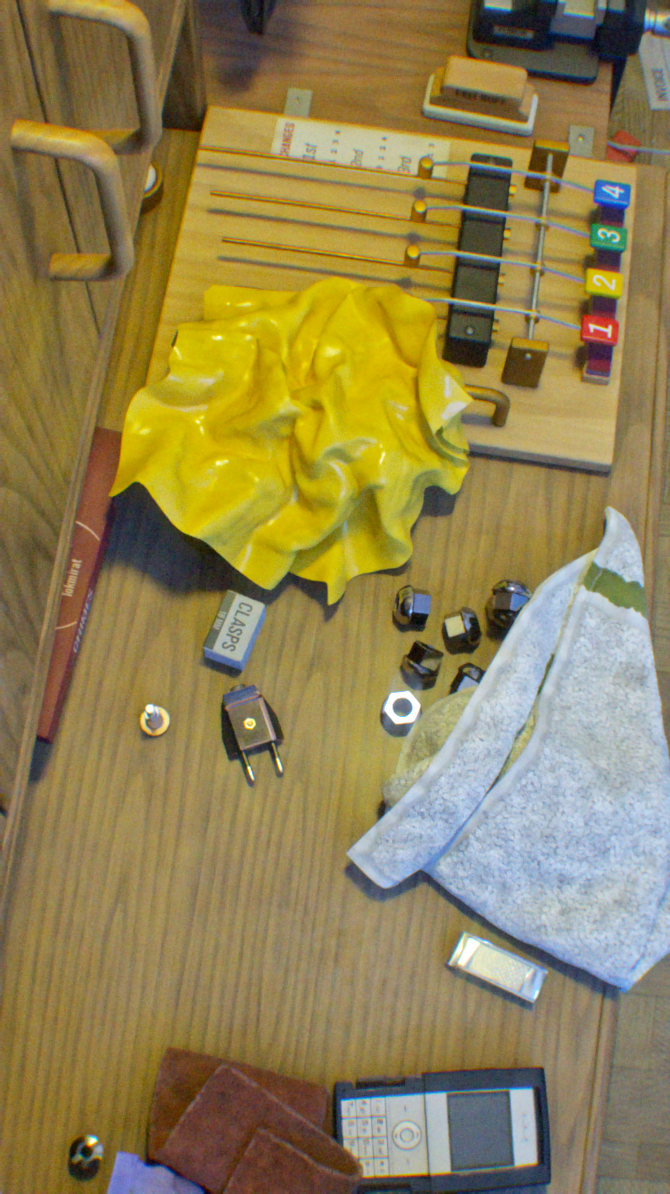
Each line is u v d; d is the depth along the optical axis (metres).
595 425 1.015
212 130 1.072
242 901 0.943
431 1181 0.876
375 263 1.044
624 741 0.954
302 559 0.985
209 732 0.972
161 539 1.007
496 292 1.001
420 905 0.945
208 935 0.937
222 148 1.036
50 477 0.762
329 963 0.934
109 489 0.946
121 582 0.998
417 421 0.964
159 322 1.029
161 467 0.912
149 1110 0.906
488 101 1.093
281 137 1.071
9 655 0.723
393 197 1.059
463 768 0.904
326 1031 0.922
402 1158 0.883
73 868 0.946
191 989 0.927
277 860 0.951
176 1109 0.888
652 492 1.025
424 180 1.063
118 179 0.618
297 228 1.050
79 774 0.962
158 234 1.069
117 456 0.952
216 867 0.949
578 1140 0.906
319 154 1.067
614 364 1.028
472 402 1.017
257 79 1.131
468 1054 0.920
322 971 0.932
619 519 0.997
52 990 0.924
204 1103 0.877
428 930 0.941
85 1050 0.915
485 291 0.999
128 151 0.710
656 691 0.972
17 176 0.610
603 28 1.097
